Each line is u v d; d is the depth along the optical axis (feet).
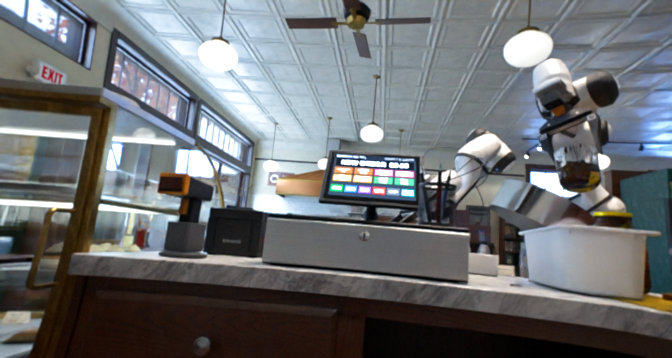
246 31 17.068
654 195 12.660
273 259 2.664
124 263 2.536
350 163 3.639
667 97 20.561
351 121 27.592
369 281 2.378
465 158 5.061
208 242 3.548
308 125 29.357
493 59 17.627
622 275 2.676
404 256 2.588
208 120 26.232
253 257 3.553
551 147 3.392
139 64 19.080
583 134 4.804
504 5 13.966
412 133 29.172
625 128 24.968
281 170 34.089
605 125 4.738
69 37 16.046
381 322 4.428
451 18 14.875
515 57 10.653
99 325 2.491
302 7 14.948
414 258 2.581
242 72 21.182
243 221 3.572
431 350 4.335
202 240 2.971
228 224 3.570
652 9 14.066
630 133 25.968
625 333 2.286
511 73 18.762
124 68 29.138
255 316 2.413
